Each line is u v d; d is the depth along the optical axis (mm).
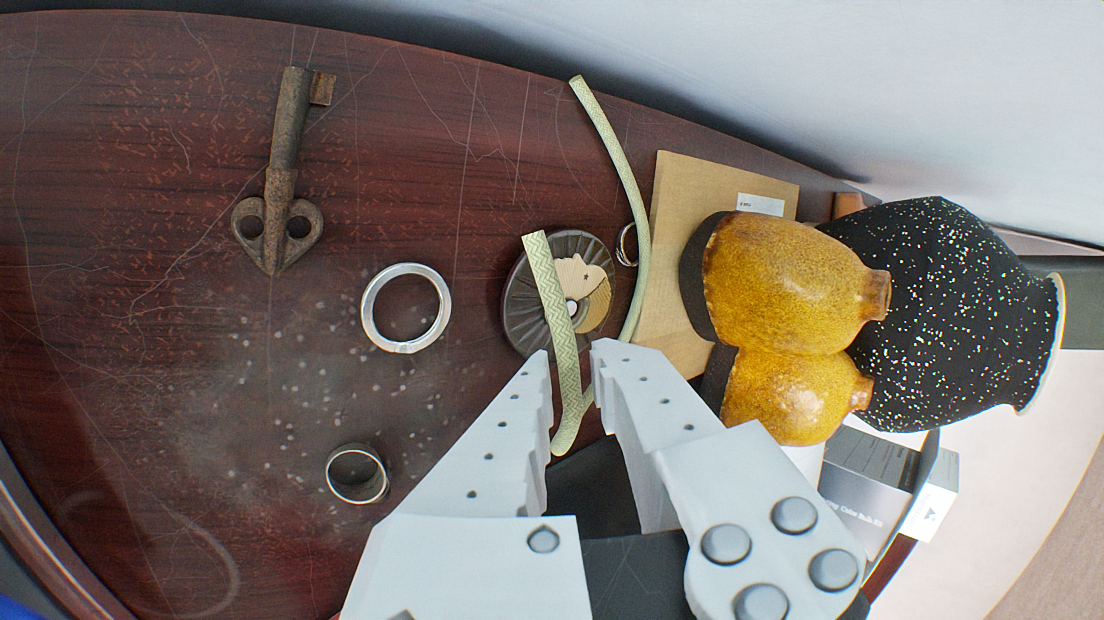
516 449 73
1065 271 521
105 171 69
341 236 115
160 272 82
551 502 159
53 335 59
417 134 124
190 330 89
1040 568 572
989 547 1021
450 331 141
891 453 407
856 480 354
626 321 194
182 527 83
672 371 92
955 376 167
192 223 87
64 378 60
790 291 156
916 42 94
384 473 120
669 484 52
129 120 72
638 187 187
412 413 136
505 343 156
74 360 63
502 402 89
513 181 148
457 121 132
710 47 153
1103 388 715
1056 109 83
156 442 80
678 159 196
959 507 1297
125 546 65
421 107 124
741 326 186
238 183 94
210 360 93
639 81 230
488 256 146
